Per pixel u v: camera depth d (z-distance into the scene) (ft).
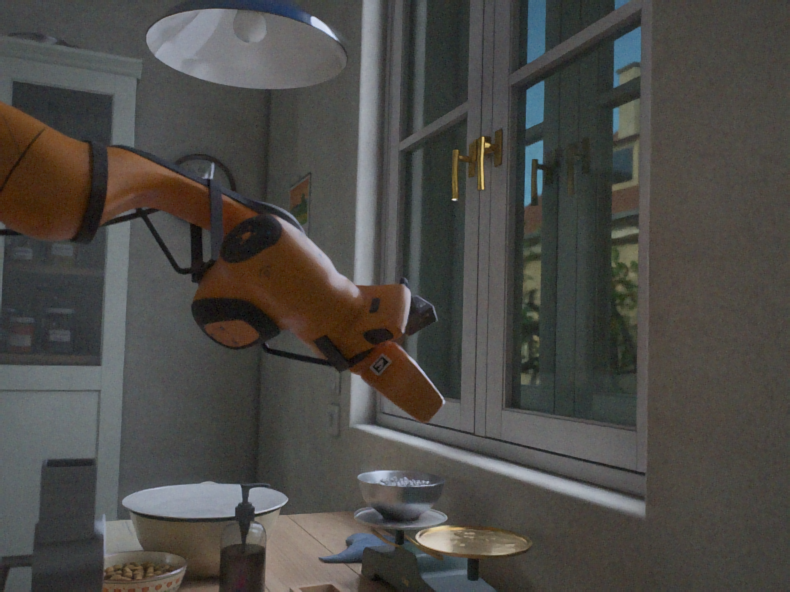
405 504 3.883
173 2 8.932
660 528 2.864
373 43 6.324
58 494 2.428
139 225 8.687
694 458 2.723
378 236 6.282
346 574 4.173
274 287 2.444
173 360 8.789
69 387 6.948
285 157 8.495
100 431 7.045
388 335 2.594
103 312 7.105
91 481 2.470
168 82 8.876
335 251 6.670
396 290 2.664
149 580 3.326
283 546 4.720
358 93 6.293
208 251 8.999
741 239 2.574
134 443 8.581
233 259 2.417
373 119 6.300
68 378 6.947
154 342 8.709
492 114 4.688
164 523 3.794
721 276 2.647
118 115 7.209
